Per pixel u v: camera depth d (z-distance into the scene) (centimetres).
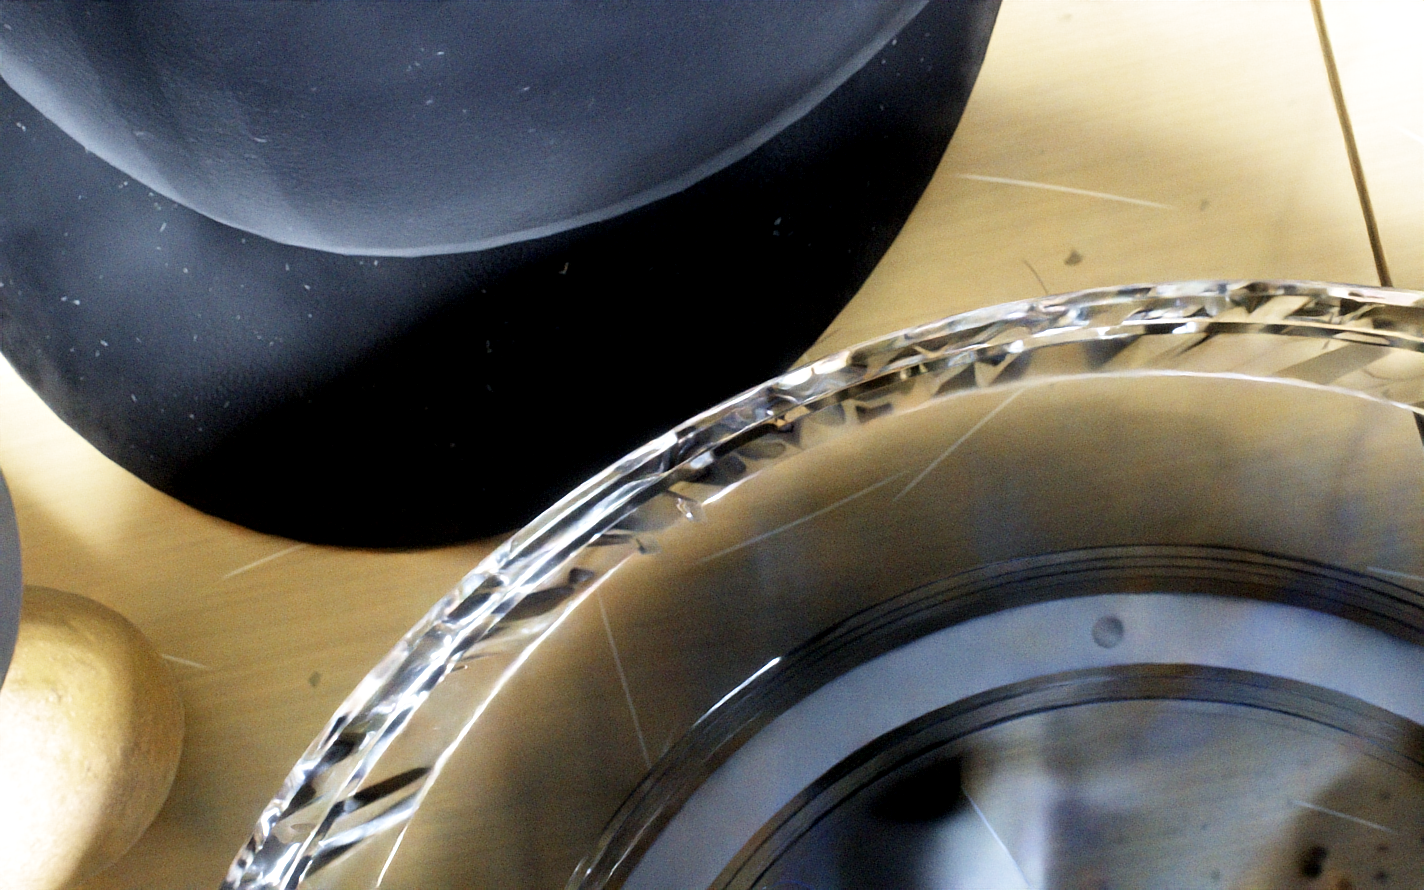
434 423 32.8
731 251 32.1
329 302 32.0
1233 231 34.1
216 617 34.7
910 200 33.3
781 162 31.8
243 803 34.3
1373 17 34.2
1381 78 34.1
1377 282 33.8
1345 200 34.0
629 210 31.5
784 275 32.6
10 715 28.0
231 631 34.6
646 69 26.7
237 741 34.4
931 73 32.6
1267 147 34.1
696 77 27.7
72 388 34.2
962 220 34.4
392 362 32.3
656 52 26.5
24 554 35.0
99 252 32.7
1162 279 34.1
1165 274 34.1
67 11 24.6
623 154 28.8
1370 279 33.8
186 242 32.1
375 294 31.8
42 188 32.7
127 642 31.3
